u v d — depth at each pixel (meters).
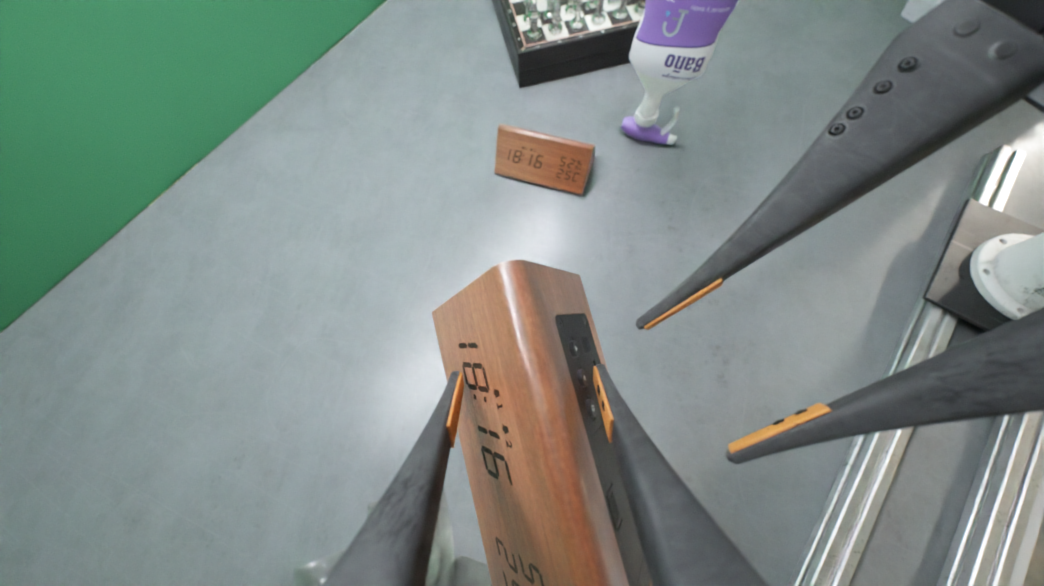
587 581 0.109
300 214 0.613
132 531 0.467
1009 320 0.441
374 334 0.532
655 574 0.086
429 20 0.753
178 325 0.560
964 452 0.430
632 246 0.550
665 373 0.484
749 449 0.114
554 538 0.116
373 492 0.462
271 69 0.680
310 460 0.480
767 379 0.473
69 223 0.572
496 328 0.130
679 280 0.526
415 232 0.585
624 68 0.670
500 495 0.144
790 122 0.604
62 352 0.559
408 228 0.589
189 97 0.605
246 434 0.497
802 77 0.634
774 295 0.509
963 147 0.565
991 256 0.459
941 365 0.095
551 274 0.149
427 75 0.700
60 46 0.470
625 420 0.121
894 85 0.103
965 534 0.395
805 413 0.111
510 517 0.140
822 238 0.532
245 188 0.640
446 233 0.580
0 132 0.470
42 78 0.473
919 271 0.506
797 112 0.610
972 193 0.525
